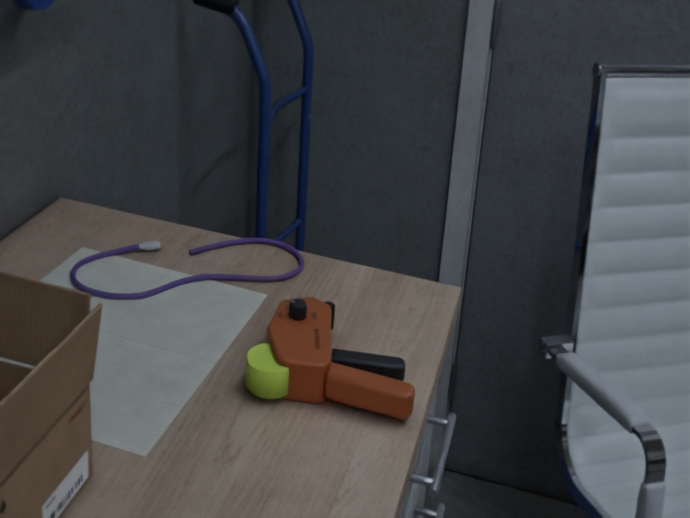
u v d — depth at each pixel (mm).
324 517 940
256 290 1330
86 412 926
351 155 2401
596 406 1854
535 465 2535
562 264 2339
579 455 1838
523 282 2381
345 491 976
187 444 1019
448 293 1375
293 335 1135
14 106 1381
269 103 1899
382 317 1297
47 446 858
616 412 1579
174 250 1413
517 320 2418
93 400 1071
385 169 2388
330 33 2316
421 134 2333
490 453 2561
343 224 2467
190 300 1287
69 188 1574
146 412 1061
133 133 1782
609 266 1807
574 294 1805
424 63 2275
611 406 1594
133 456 993
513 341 2439
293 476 989
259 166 1941
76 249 1386
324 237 2494
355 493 975
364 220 2447
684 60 2112
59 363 830
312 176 2449
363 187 2419
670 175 1821
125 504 929
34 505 850
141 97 1793
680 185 1829
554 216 2306
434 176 2358
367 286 1371
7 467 785
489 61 2231
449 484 2571
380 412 1081
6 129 1369
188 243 1437
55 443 872
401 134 2347
